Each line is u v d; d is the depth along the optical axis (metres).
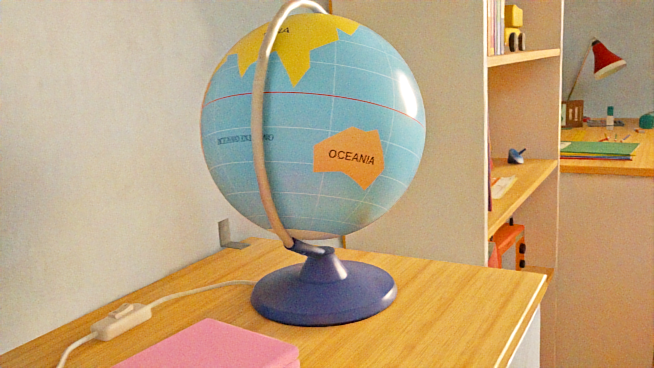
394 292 0.667
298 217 0.574
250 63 0.557
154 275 0.790
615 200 1.735
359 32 0.581
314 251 0.646
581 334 1.871
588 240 1.798
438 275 0.733
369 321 0.619
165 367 0.406
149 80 0.764
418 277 0.730
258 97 0.523
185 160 0.829
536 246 1.801
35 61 0.627
